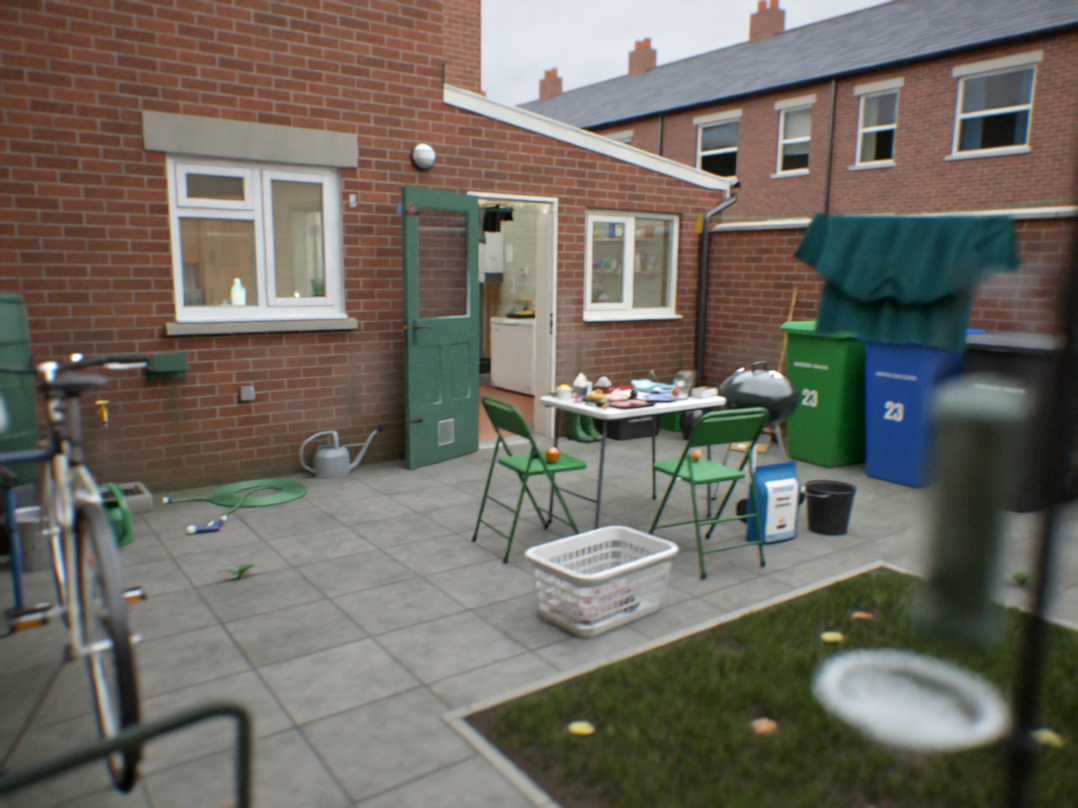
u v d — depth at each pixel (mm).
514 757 2375
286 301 5420
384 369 5866
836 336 5692
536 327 6893
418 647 3065
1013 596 3620
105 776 2272
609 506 4920
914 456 5372
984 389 653
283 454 5516
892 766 2354
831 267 2623
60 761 1308
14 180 4410
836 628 3261
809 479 5618
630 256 7162
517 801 2187
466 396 6171
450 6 10437
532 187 6386
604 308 7058
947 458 659
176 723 1406
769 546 4239
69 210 4581
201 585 3632
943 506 665
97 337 4755
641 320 7276
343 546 4161
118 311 4800
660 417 6992
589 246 6861
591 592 3450
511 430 4046
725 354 7518
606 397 4293
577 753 2398
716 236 7480
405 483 5386
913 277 2420
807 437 6056
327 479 5463
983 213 5541
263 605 3427
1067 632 3229
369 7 5417
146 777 2270
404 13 5566
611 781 2259
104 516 1856
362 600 3491
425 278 5953
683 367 7681
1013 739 810
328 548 4128
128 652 1681
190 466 5170
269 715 2590
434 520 4606
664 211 7248
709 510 4688
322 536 4310
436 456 5935
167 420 5049
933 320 2391
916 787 2259
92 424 4806
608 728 2531
